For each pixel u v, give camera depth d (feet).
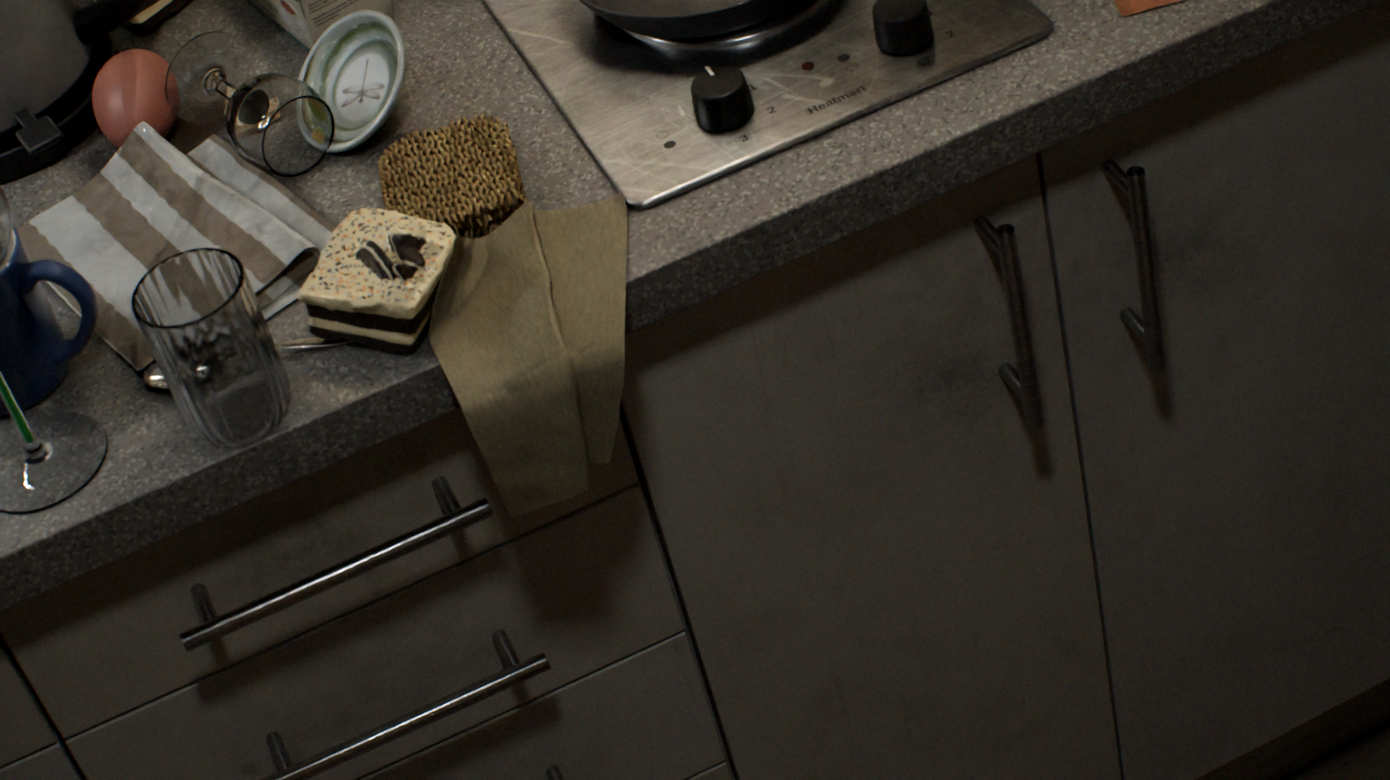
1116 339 5.589
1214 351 5.741
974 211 5.201
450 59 5.479
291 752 5.344
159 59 5.438
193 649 5.069
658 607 5.516
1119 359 5.630
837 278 5.161
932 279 5.266
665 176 4.990
